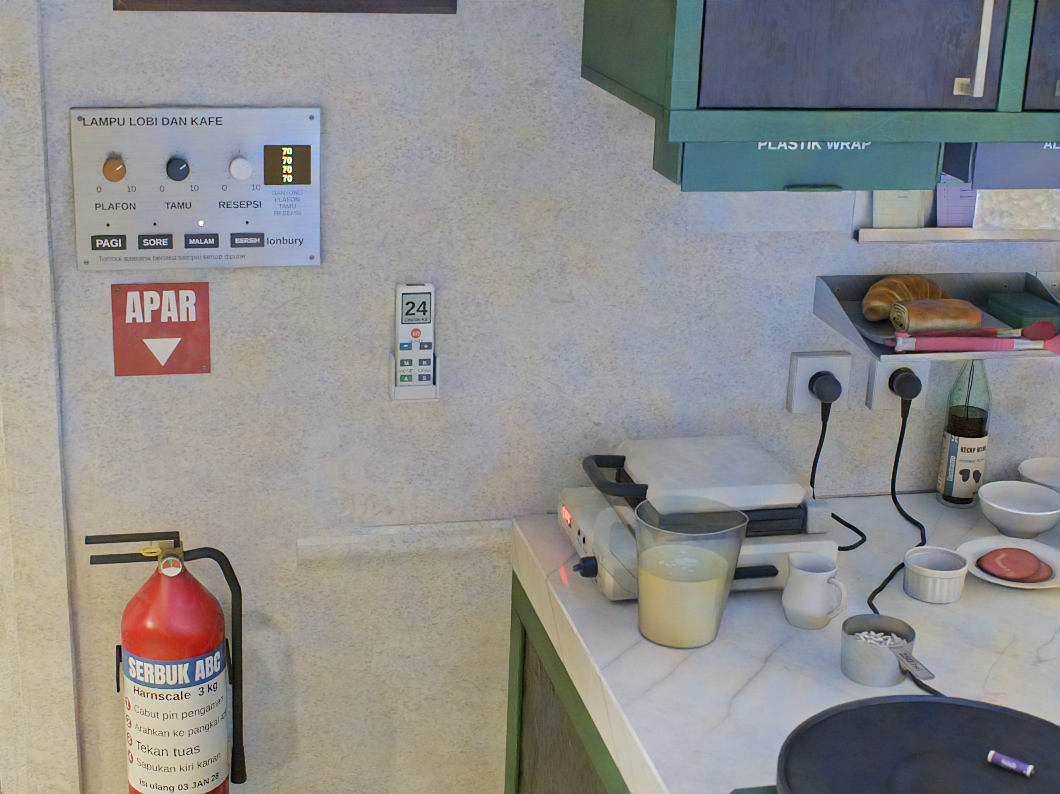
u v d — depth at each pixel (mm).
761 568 2051
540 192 2164
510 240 2176
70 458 2135
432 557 2286
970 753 1579
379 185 2113
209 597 2146
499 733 2409
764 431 2350
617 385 2276
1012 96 1866
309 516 2235
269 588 2255
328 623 2292
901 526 2316
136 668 2116
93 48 1981
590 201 2183
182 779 2158
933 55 1830
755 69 1789
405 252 2149
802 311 2303
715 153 1936
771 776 1683
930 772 1544
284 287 2128
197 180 2044
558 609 2053
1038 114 1880
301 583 2264
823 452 2382
